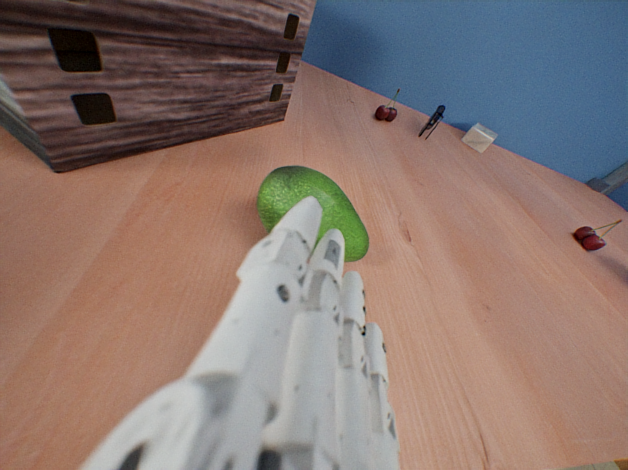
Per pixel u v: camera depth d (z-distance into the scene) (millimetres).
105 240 137
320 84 503
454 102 664
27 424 86
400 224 261
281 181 145
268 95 267
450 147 549
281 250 57
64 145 147
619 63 615
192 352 117
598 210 684
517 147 778
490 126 721
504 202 434
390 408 82
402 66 594
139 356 109
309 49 559
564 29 557
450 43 565
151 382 105
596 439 170
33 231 127
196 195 184
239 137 258
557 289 293
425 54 578
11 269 113
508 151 781
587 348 236
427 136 493
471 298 222
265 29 211
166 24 150
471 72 612
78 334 107
